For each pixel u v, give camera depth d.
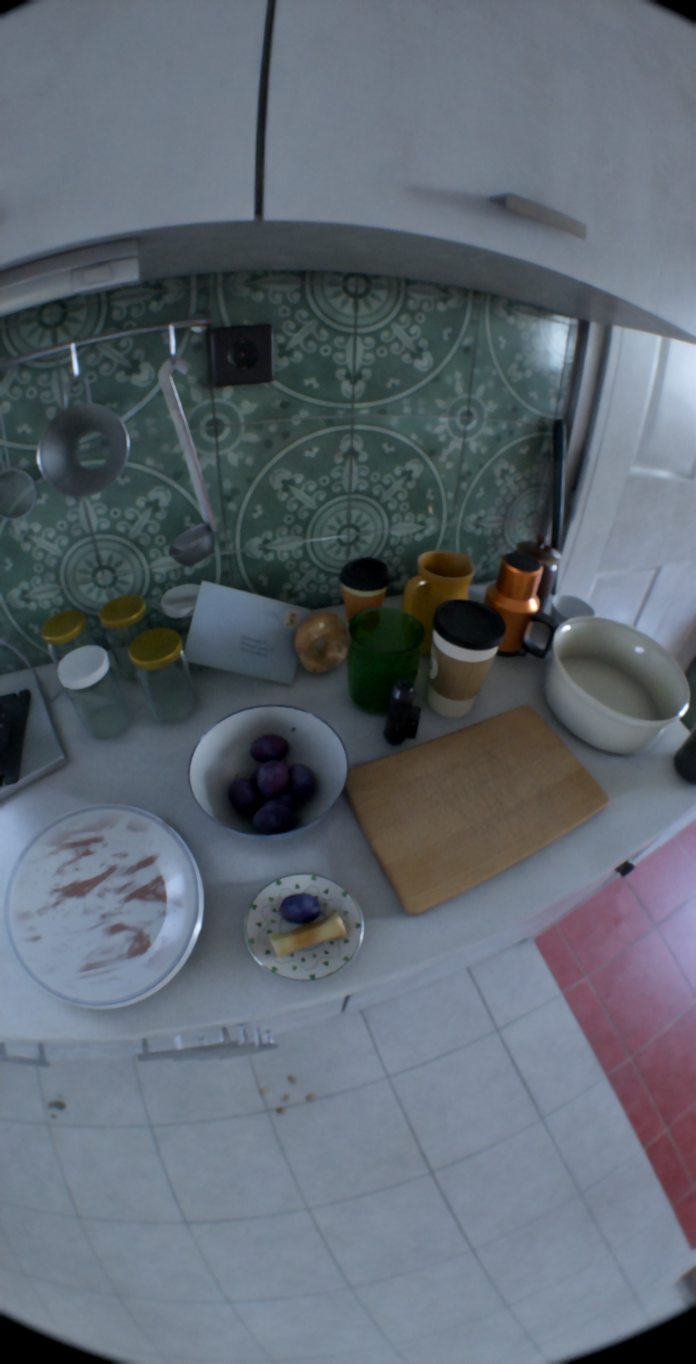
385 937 0.390
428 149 0.159
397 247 0.285
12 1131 0.515
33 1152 0.485
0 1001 0.283
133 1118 0.672
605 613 1.085
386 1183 0.584
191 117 0.111
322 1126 0.723
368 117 0.135
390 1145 0.677
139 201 0.147
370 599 0.683
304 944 0.360
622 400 0.658
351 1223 0.482
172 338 0.410
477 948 0.640
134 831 0.445
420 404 0.610
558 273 0.246
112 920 0.371
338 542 0.731
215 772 0.497
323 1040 0.917
